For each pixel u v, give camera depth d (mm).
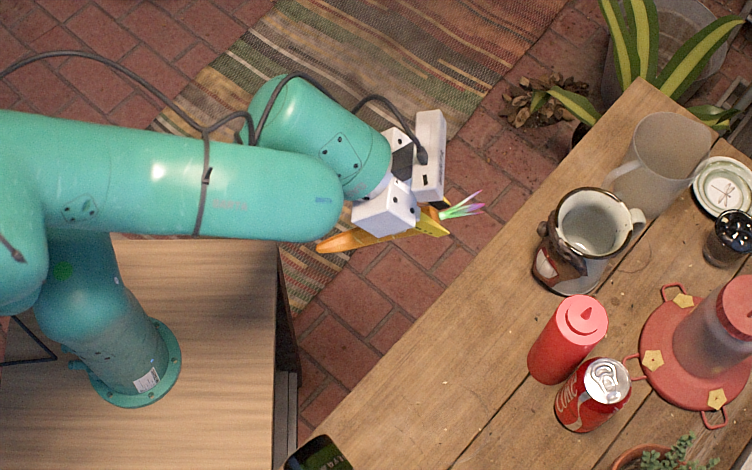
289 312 1425
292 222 699
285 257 1915
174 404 1088
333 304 1879
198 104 2075
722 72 2171
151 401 1079
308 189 704
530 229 1077
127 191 642
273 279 1163
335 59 2143
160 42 2163
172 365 1100
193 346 1121
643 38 1656
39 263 570
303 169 703
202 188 652
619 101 1162
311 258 1914
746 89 1884
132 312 909
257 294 1154
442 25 2196
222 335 1129
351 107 2084
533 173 2028
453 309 1031
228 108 2074
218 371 1108
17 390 1089
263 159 678
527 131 2076
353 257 1927
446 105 2089
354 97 2097
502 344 1014
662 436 971
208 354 1117
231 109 2074
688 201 1100
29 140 588
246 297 1152
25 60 677
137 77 695
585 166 1117
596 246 1045
